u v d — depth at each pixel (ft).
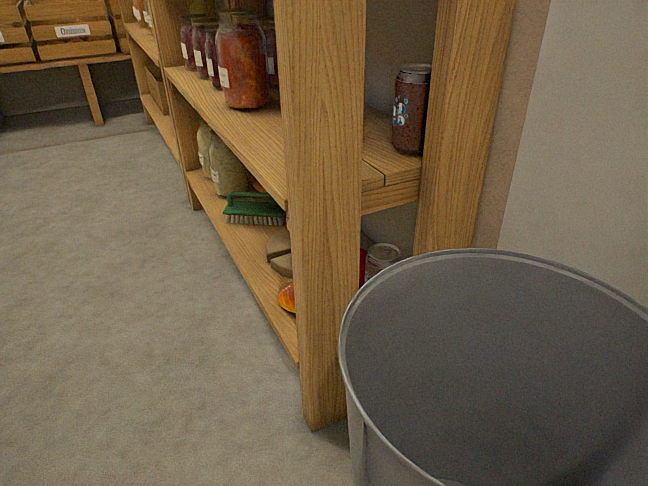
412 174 2.199
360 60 1.653
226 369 3.044
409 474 1.069
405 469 1.072
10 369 3.081
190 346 3.225
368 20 2.810
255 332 3.328
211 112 2.959
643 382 1.445
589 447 1.705
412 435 2.188
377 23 2.735
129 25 6.242
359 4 1.552
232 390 2.901
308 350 2.283
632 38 1.669
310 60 1.570
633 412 1.487
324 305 2.179
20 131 7.071
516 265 1.702
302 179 1.786
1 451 2.580
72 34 6.496
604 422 1.623
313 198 1.853
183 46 3.824
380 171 2.164
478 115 2.031
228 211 3.664
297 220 1.892
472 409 2.105
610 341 1.557
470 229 2.388
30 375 3.034
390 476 1.152
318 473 2.438
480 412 2.097
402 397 2.019
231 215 3.692
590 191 1.987
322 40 1.555
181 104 4.277
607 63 1.747
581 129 1.901
